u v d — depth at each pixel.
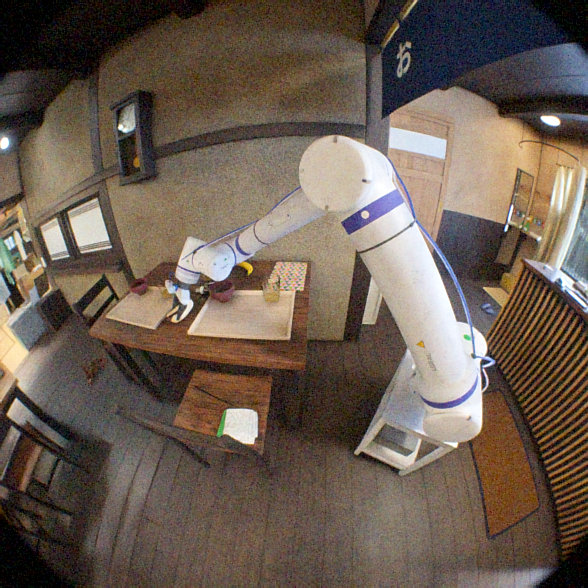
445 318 0.318
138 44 0.411
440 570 0.267
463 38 0.128
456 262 2.381
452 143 1.547
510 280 2.294
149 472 0.717
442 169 1.746
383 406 1.009
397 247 0.294
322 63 0.629
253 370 1.401
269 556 0.464
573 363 0.508
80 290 1.574
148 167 0.874
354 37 0.515
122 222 1.142
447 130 1.483
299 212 0.523
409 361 0.794
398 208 0.284
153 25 0.344
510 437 0.753
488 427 0.871
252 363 0.644
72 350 1.331
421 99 1.363
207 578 0.305
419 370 0.395
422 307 0.315
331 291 1.381
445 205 1.993
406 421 0.580
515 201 1.727
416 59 0.313
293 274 1.091
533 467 0.507
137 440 0.857
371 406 1.156
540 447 0.561
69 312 1.751
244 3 0.369
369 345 1.586
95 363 1.235
